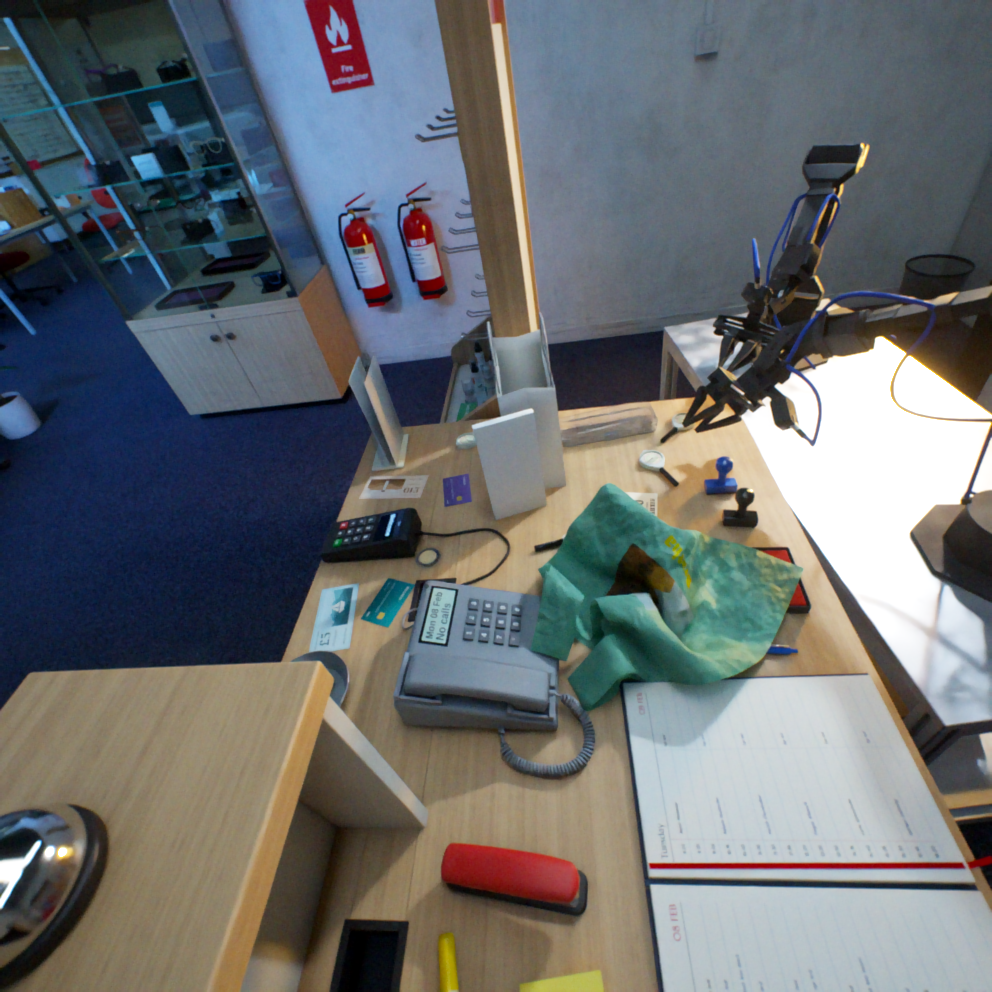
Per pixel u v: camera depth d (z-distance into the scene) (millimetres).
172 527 2238
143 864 293
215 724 351
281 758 327
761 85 2131
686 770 575
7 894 256
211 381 2698
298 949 506
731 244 2561
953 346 2352
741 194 2408
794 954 455
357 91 2199
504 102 1019
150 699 373
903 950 447
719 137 2260
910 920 460
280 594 1857
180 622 1830
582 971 477
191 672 385
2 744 364
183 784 324
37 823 282
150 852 297
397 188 2449
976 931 449
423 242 2457
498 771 617
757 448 968
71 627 1892
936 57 2050
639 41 2052
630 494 928
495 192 872
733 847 518
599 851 543
